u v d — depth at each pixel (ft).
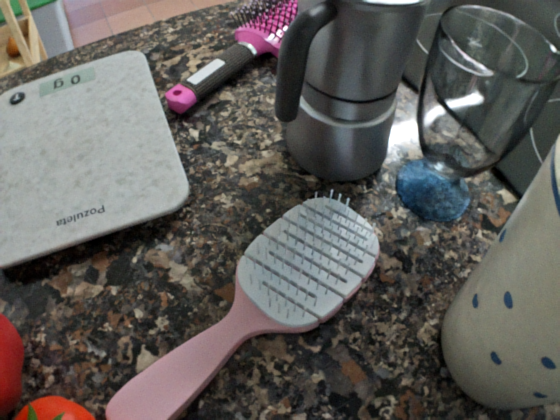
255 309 0.855
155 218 0.960
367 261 0.903
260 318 0.843
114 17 7.045
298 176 1.089
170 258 0.947
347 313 0.876
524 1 1.776
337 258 0.907
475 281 0.687
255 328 0.825
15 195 0.973
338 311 0.879
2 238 0.898
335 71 0.820
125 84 1.217
